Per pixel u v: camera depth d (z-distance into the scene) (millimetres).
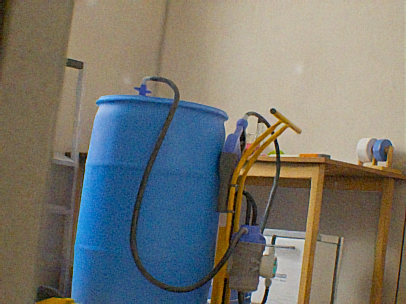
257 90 5187
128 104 3695
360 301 4491
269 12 5209
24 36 881
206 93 5471
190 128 3678
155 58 5791
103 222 3648
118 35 5613
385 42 4615
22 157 881
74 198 5167
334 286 4310
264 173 4312
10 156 873
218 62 5439
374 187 4448
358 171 4249
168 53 5763
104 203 3659
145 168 3599
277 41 5134
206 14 5572
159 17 5807
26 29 882
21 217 881
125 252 3595
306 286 4034
